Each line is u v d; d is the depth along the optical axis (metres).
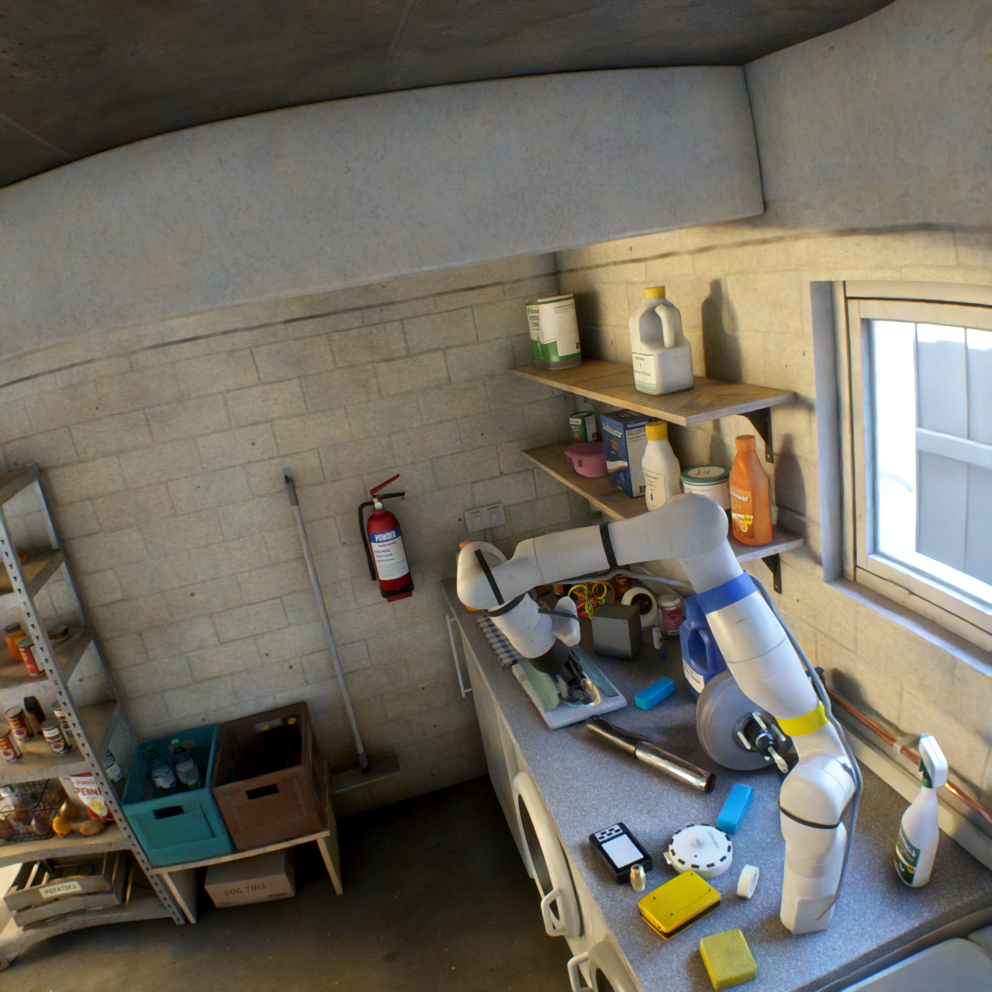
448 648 2.725
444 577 2.649
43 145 0.863
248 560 2.451
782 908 1.049
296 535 2.471
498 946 2.101
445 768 2.851
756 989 0.932
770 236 1.322
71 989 2.030
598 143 1.208
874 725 1.284
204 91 0.890
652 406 1.455
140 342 2.199
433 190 1.161
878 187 1.020
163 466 2.307
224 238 1.100
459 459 2.551
